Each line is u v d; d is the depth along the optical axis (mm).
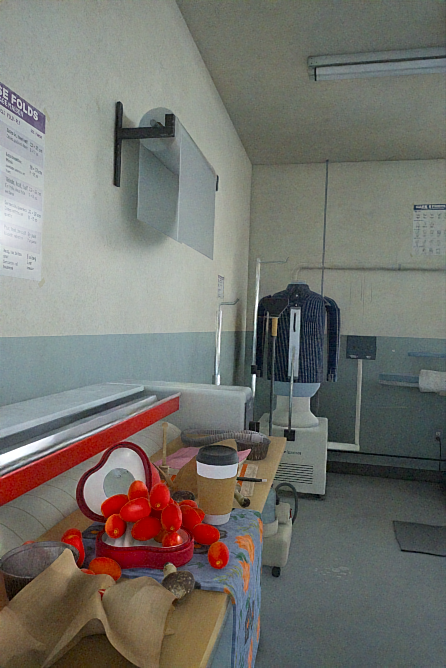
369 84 2887
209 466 726
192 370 2735
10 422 877
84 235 1479
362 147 3889
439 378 3532
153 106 1992
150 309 2052
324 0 2163
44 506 753
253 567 688
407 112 3237
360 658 1878
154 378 2134
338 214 4264
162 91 2087
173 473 986
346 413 4263
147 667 427
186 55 2395
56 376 1358
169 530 622
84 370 1513
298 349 3691
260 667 1808
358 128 3525
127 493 704
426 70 2553
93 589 510
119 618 454
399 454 4174
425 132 3551
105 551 600
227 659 1405
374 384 4212
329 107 3207
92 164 1510
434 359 4109
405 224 4149
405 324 4155
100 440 919
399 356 4167
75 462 829
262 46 2537
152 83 1971
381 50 2532
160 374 2209
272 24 2349
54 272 1327
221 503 731
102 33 1539
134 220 1848
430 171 4104
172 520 621
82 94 1434
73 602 511
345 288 4257
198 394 1417
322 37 2438
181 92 2342
